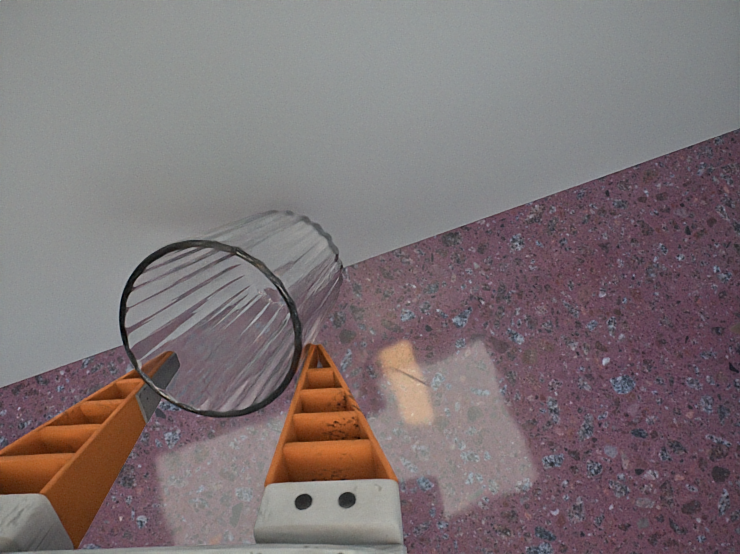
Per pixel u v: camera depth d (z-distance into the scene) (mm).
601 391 434
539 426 428
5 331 307
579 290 453
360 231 367
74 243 226
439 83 203
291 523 109
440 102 219
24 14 112
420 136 245
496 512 415
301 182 248
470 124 252
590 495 416
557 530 411
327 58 163
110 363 447
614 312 448
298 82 169
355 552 99
